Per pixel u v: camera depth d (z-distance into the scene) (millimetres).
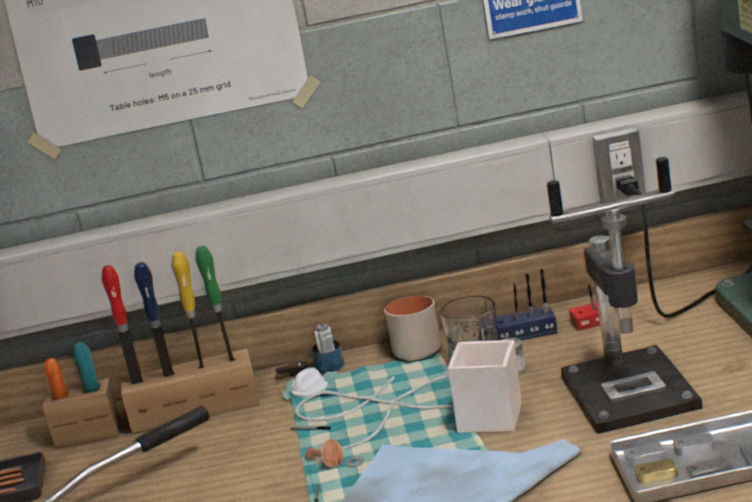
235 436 1973
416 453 1831
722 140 2128
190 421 1898
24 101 1999
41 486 1913
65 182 2049
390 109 2085
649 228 2198
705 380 1878
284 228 2072
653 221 2212
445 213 2101
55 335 2129
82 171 2048
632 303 1796
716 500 1599
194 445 1969
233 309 2157
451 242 2173
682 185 2146
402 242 2107
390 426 1918
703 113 2110
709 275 2202
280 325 2152
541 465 1724
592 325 2099
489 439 1836
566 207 2127
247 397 2049
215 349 2150
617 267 1788
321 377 2078
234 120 2056
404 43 2054
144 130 2041
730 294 2056
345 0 2019
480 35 2067
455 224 2110
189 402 2034
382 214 2087
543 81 2106
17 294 2045
